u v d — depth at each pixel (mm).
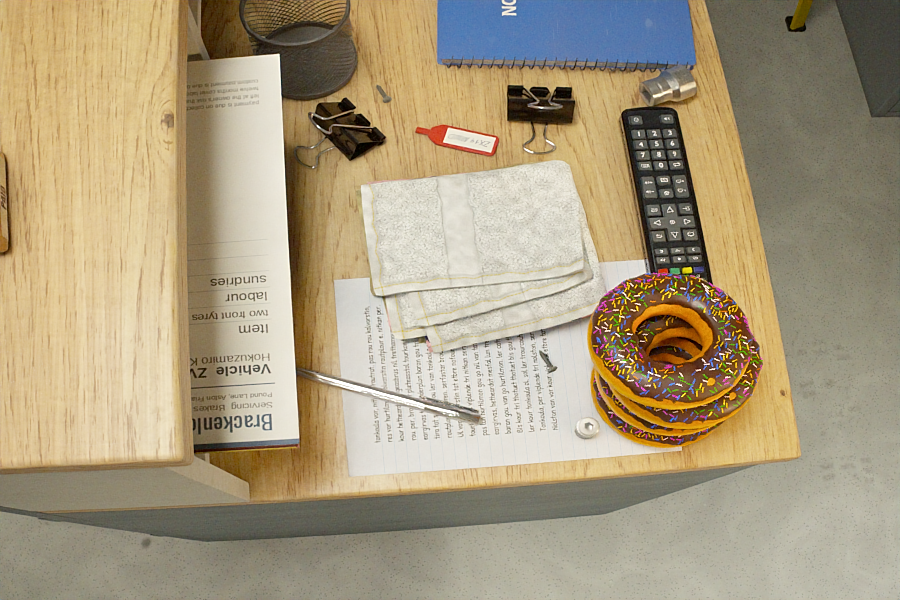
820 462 1528
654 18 872
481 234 770
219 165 686
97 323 496
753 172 1671
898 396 1561
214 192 680
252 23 877
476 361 790
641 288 682
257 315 655
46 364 489
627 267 814
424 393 782
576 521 1498
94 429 480
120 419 482
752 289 812
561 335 797
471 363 789
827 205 1656
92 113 530
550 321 774
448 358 790
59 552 1468
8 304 498
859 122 1705
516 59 856
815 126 1700
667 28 869
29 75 537
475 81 862
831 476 1522
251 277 663
